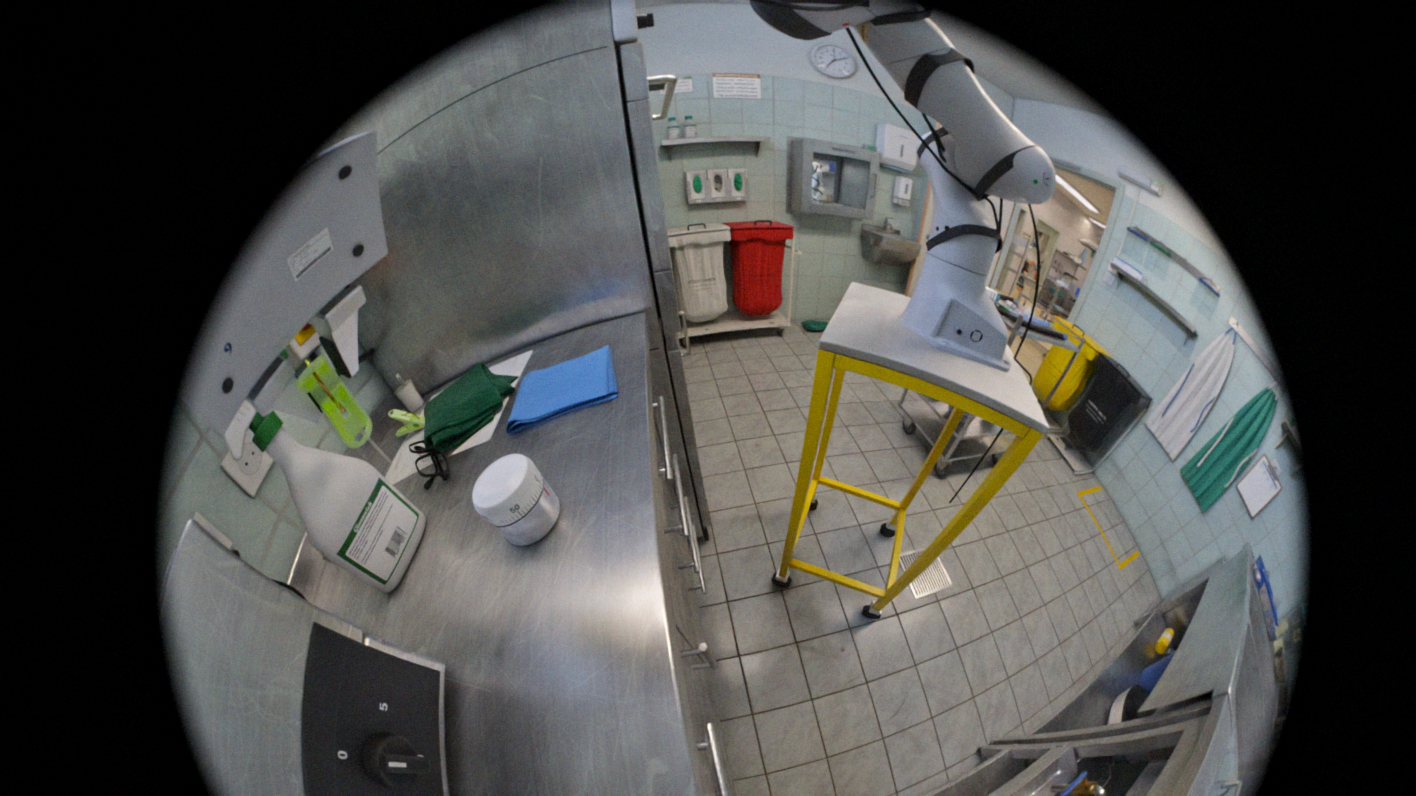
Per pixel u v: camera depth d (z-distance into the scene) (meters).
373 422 0.370
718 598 1.177
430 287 0.298
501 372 0.434
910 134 0.776
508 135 0.136
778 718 0.966
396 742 0.103
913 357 0.381
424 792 0.116
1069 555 1.173
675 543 0.713
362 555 0.188
